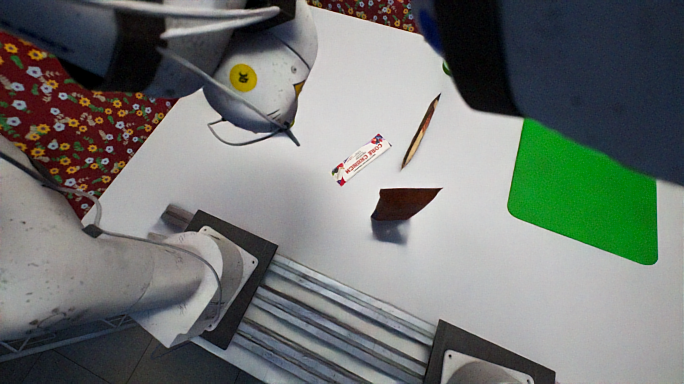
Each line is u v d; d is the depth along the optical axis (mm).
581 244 444
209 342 407
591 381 373
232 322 382
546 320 403
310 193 493
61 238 181
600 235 445
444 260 441
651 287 416
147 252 248
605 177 484
